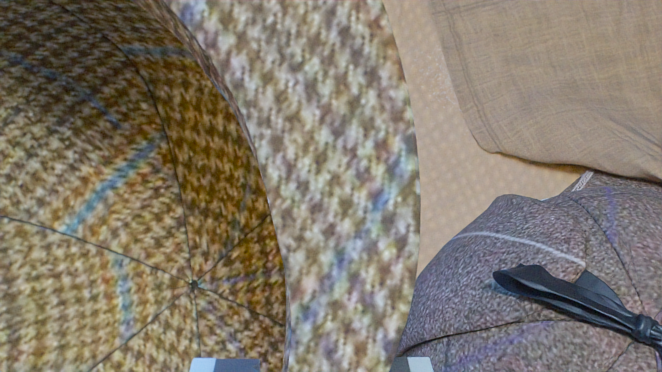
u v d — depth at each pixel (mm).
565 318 470
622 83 657
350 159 243
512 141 634
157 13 276
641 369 464
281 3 248
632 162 613
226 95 272
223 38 253
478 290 489
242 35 251
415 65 653
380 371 241
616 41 665
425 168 638
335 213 245
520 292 471
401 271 239
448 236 629
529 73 652
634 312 469
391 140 240
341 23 243
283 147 249
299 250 248
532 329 473
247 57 251
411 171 238
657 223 494
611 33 666
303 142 247
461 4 663
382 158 241
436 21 660
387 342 241
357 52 242
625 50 664
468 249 511
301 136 247
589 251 481
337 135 244
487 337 481
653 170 610
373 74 241
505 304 478
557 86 647
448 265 515
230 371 257
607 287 469
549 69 654
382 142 240
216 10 253
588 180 623
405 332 518
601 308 459
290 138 248
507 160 643
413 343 513
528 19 664
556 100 639
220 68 253
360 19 241
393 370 262
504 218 512
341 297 245
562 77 652
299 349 248
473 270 498
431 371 262
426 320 505
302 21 246
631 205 504
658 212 503
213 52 254
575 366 466
